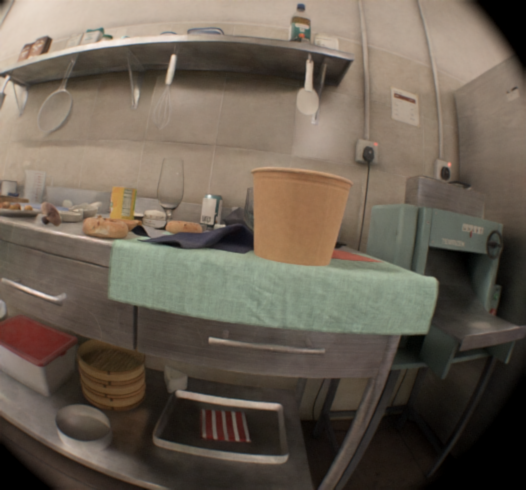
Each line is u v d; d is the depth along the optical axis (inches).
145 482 19.50
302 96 34.39
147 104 45.27
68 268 17.85
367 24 42.87
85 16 45.63
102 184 46.09
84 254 17.49
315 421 43.36
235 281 16.58
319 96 40.58
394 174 43.62
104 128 45.78
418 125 42.89
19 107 45.37
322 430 42.18
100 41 38.55
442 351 19.88
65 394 30.38
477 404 24.33
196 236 23.26
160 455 24.51
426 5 41.52
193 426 30.22
